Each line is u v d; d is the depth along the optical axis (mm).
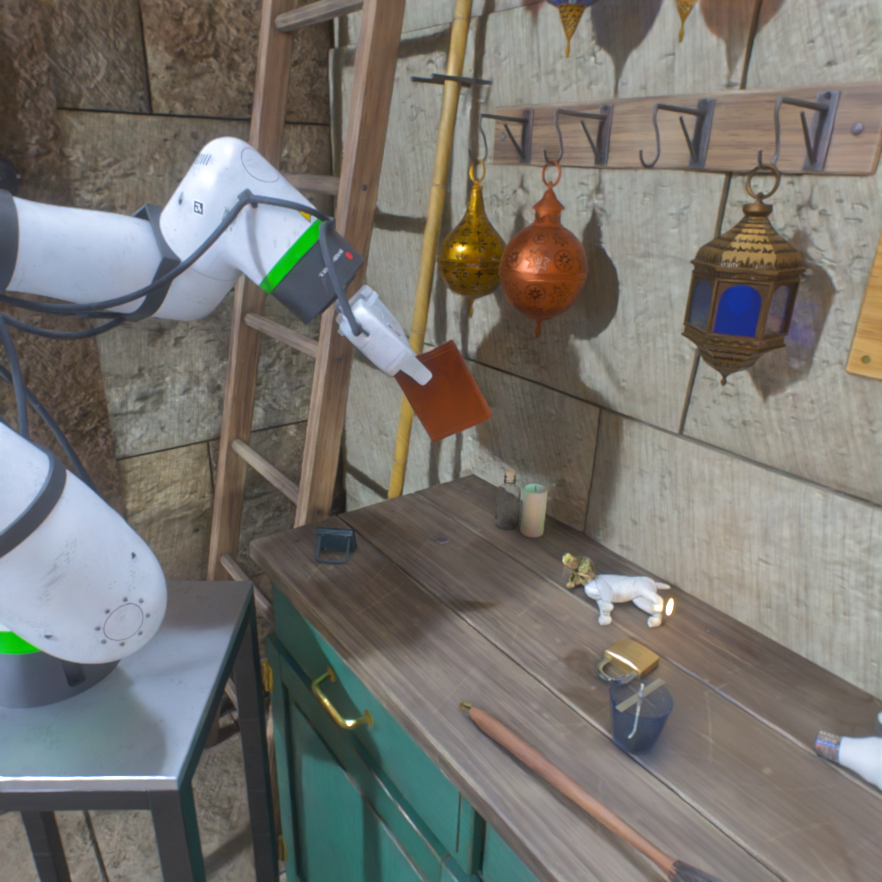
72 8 1162
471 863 740
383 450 1595
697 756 699
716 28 781
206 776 1654
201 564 1655
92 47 1197
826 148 701
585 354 1036
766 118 745
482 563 1027
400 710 755
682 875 544
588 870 582
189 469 1560
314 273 705
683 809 640
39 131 1187
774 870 588
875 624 769
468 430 1319
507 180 1090
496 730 701
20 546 510
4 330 584
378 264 1447
